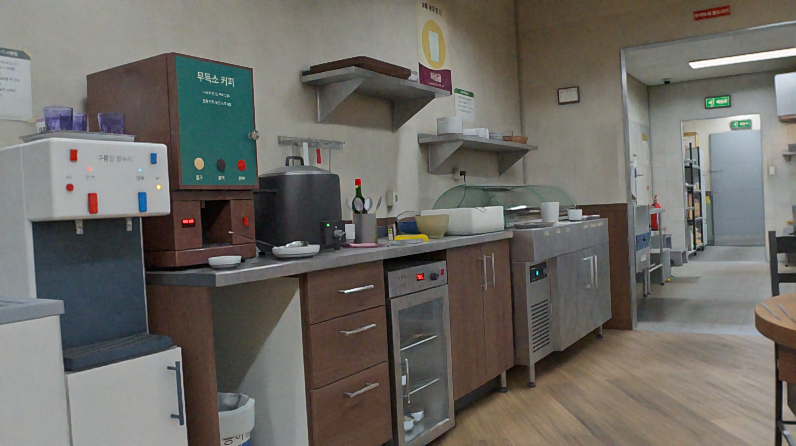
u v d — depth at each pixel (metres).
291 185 2.315
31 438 1.303
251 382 2.224
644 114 9.346
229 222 2.044
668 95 9.439
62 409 1.363
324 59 3.158
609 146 4.920
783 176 8.700
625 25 4.813
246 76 2.070
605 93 4.916
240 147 2.039
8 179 1.574
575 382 3.573
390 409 2.474
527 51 5.226
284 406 2.149
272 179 2.326
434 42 4.096
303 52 3.027
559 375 3.737
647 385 3.430
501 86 4.969
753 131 11.556
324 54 3.159
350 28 3.346
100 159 1.572
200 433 1.807
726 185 11.838
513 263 3.494
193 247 1.907
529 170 5.265
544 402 3.249
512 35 5.195
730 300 5.941
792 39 6.921
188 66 1.874
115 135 1.671
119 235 1.749
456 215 3.159
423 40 3.979
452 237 3.040
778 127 8.704
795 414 2.044
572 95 5.039
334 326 2.204
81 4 2.089
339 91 3.031
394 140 3.666
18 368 1.287
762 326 1.352
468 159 4.447
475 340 3.106
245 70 2.067
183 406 1.753
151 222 1.906
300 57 3.008
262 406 2.202
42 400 1.326
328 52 3.186
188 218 1.895
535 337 3.544
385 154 3.584
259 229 2.376
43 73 1.977
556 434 2.789
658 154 9.554
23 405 1.292
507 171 5.010
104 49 2.158
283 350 2.139
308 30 3.062
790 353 1.266
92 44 2.121
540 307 3.622
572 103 5.054
